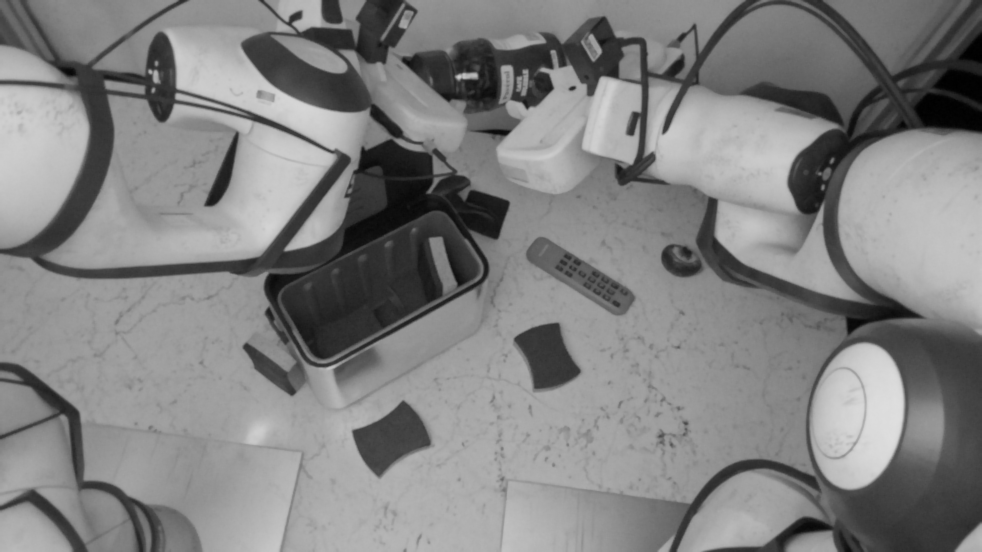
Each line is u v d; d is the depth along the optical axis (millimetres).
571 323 1109
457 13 1040
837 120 656
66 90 408
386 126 696
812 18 991
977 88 2146
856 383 342
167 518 888
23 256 434
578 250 1166
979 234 373
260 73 557
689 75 607
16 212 392
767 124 584
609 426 1042
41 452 610
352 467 992
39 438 615
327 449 1001
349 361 892
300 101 547
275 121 529
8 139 375
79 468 668
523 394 1054
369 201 906
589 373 1076
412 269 1062
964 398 309
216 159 1193
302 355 878
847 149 593
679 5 997
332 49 601
